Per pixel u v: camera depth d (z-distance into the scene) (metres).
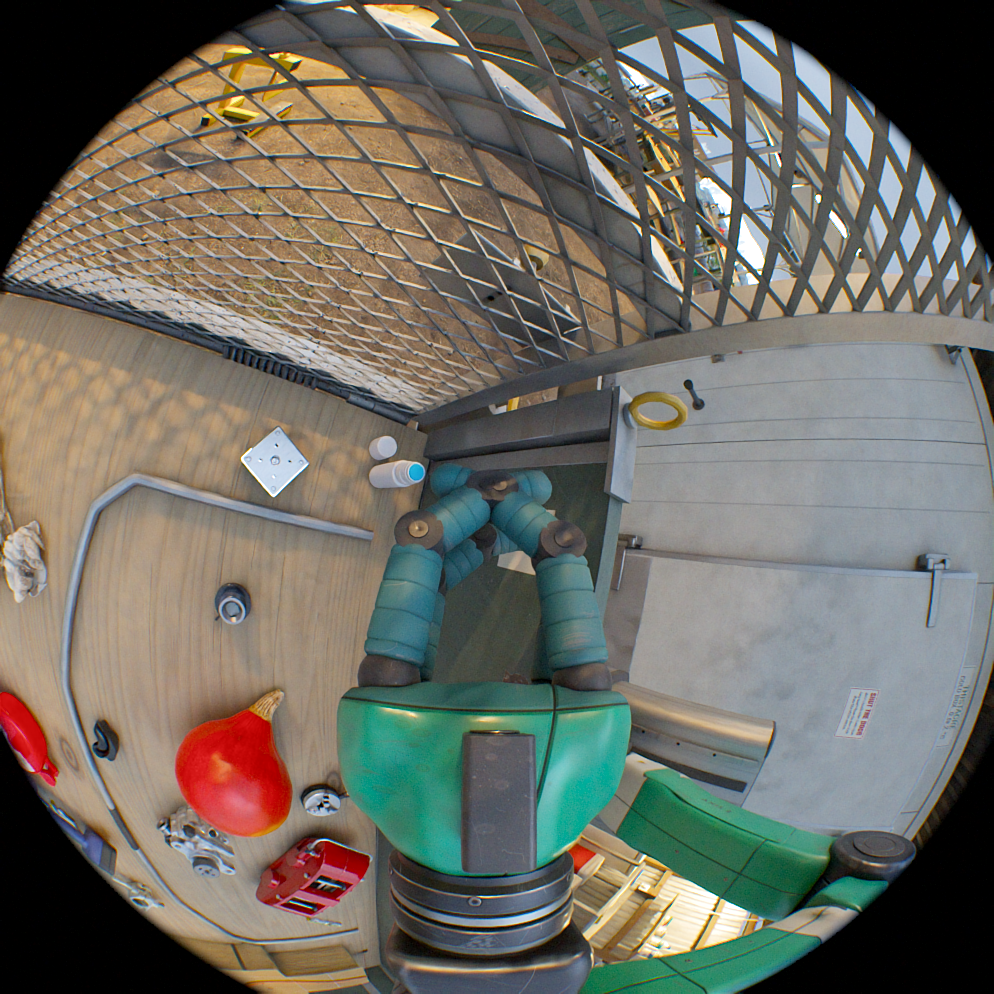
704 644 1.071
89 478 0.157
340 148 0.663
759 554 1.064
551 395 1.545
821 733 0.579
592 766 0.065
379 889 0.338
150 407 0.213
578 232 0.125
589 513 0.266
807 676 0.718
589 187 0.095
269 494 0.328
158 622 0.219
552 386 0.292
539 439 0.314
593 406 0.269
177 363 0.229
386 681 0.077
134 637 0.191
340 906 0.268
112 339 0.154
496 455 0.372
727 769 0.273
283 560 0.340
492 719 0.068
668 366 1.556
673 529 1.383
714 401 1.334
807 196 1.445
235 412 0.292
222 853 0.137
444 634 0.367
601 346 0.225
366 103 0.636
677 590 1.222
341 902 0.275
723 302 0.137
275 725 0.308
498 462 0.366
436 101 0.057
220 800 0.141
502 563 0.325
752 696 0.854
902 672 0.400
